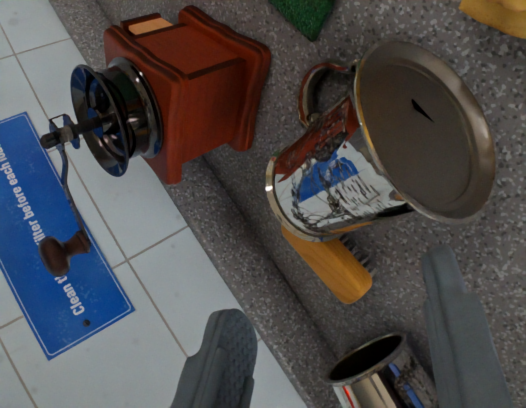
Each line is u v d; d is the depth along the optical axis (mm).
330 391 392
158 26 401
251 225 458
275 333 407
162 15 443
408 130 195
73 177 442
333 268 321
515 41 180
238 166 436
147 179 468
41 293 371
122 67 328
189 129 348
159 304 404
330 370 334
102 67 505
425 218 269
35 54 504
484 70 200
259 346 412
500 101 199
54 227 406
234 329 162
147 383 362
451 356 89
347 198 211
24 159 430
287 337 409
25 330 353
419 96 207
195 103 332
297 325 419
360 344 375
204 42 361
